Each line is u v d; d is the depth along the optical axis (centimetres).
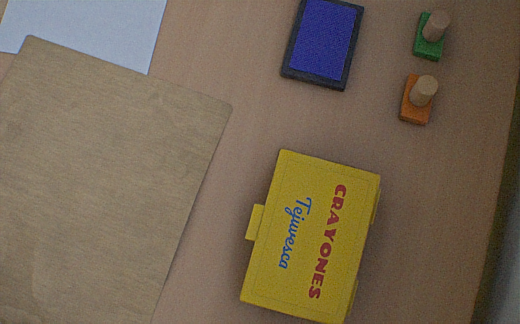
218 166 57.0
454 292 54.7
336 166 52.7
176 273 55.0
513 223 59.9
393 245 55.6
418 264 55.2
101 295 54.1
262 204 56.3
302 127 57.8
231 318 54.2
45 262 54.4
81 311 53.8
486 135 57.7
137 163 56.0
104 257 54.5
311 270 50.9
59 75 58.5
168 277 54.9
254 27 59.8
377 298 54.6
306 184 52.4
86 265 54.4
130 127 57.3
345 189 52.3
